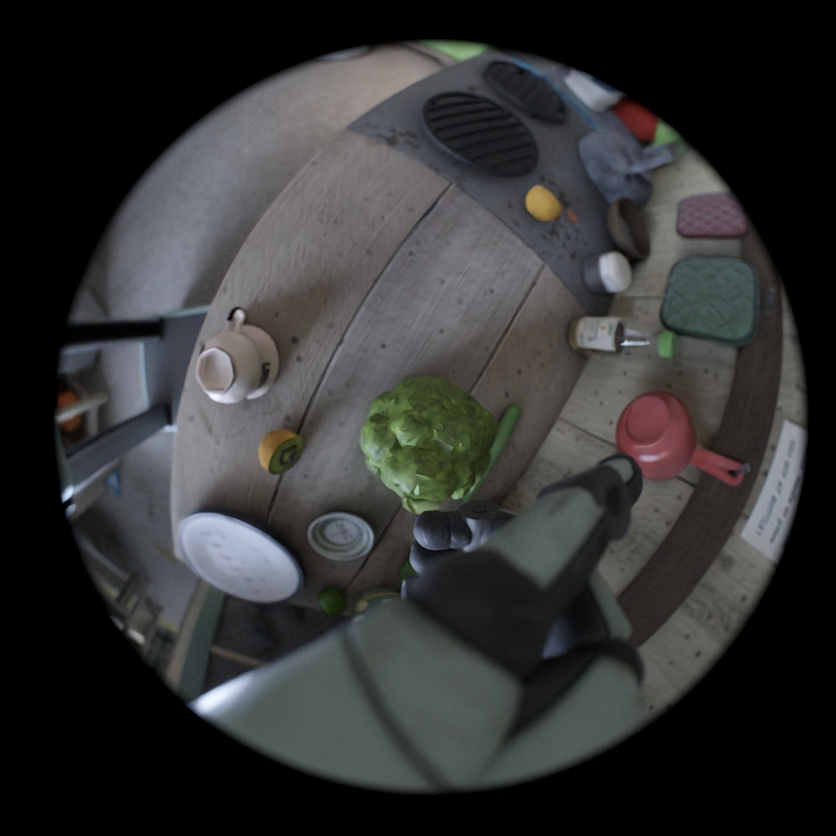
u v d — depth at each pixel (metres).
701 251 0.179
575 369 0.360
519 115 0.185
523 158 0.208
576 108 0.185
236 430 0.241
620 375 0.301
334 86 0.437
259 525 0.264
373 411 0.222
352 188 0.194
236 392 0.181
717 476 0.123
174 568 0.990
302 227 0.196
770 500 0.067
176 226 0.520
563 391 0.366
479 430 0.190
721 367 0.155
